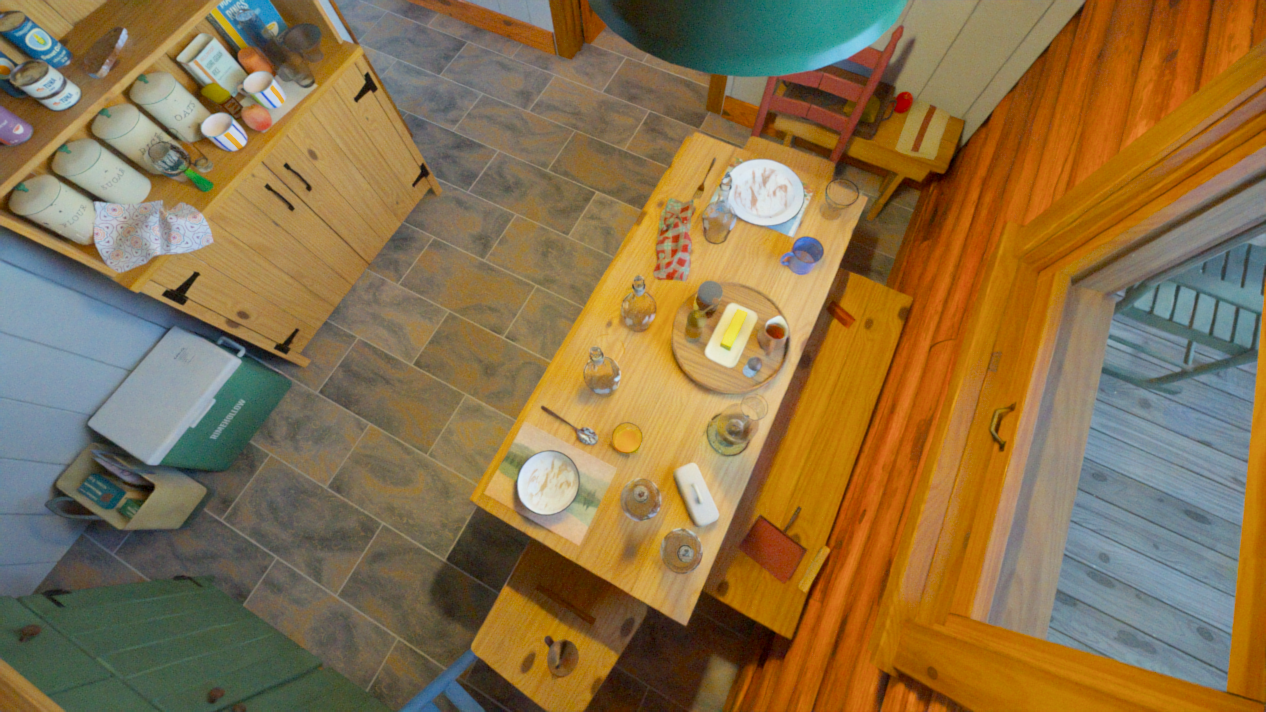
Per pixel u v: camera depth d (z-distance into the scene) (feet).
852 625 3.957
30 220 4.799
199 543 6.499
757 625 5.918
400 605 6.188
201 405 6.034
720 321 4.572
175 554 6.459
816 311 4.776
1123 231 3.225
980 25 5.823
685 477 4.099
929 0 5.848
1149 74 3.445
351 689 5.483
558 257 7.871
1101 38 4.617
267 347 6.555
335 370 7.295
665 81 9.111
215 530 6.551
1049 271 3.827
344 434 6.959
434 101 9.073
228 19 5.303
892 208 8.043
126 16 4.535
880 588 3.760
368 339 7.455
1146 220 3.091
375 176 6.948
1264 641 1.616
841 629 4.066
